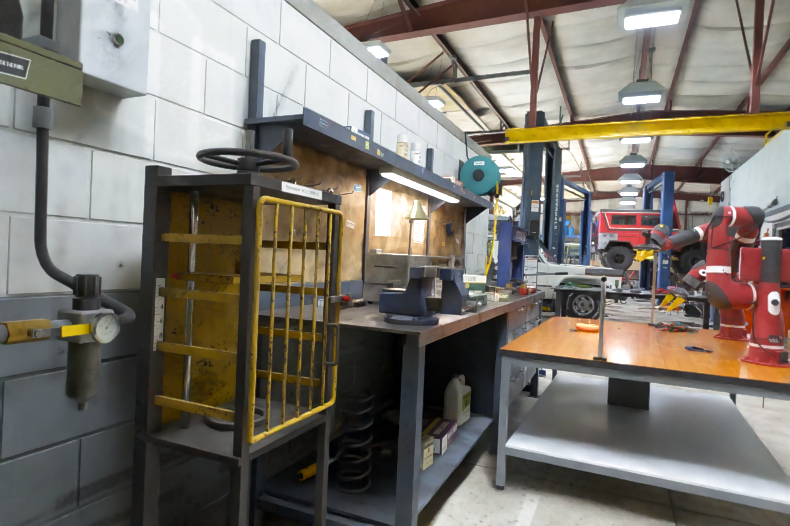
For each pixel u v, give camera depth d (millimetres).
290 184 1397
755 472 2308
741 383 2093
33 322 882
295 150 2201
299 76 2259
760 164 11448
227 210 1672
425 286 1839
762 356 2413
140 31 1402
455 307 1761
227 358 1296
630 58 9679
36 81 711
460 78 9378
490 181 4232
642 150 17503
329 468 2179
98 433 1452
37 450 1302
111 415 1484
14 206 1224
